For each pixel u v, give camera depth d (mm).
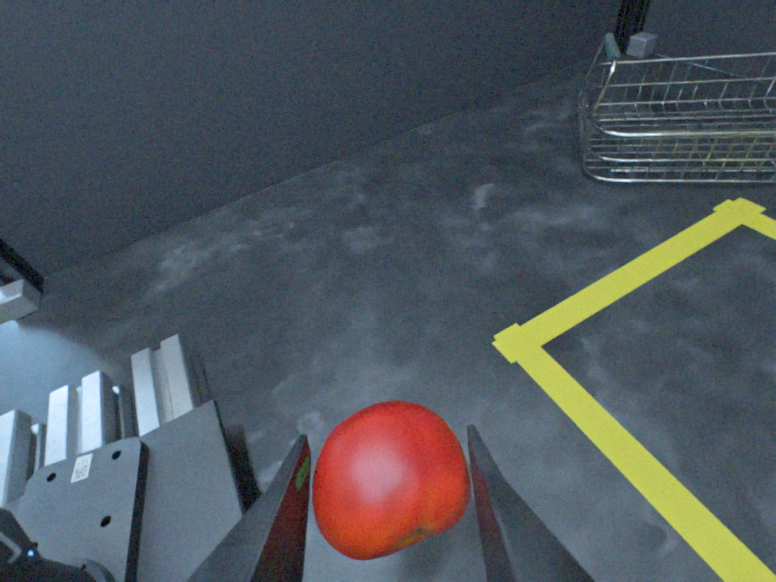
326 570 252
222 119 480
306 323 387
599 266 383
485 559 145
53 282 485
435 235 445
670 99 566
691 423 279
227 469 255
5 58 366
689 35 613
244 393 345
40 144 414
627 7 648
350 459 149
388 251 439
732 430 273
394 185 520
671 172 458
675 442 272
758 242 376
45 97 395
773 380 291
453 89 602
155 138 459
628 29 658
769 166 444
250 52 452
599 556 237
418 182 517
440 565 245
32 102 392
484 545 144
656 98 573
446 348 347
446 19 534
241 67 457
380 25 500
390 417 160
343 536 145
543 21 604
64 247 482
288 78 487
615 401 296
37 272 483
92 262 501
